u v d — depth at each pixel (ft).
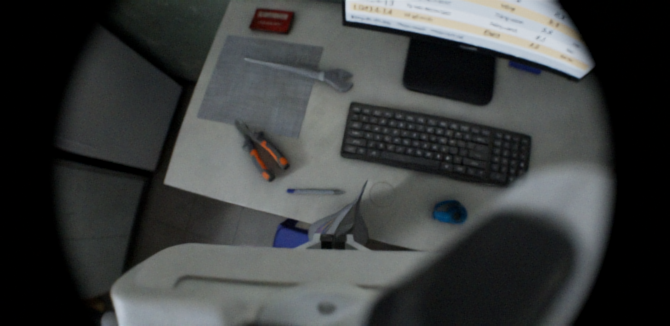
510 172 1.733
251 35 2.155
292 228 2.862
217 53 2.156
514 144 1.750
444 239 1.767
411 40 1.982
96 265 3.554
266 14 2.124
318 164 1.925
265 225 4.356
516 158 1.740
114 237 3.898
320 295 0.276
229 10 2.225
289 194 1.907
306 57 2.070
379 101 1.963
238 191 1.942
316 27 2.113
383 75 1.994
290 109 2.008
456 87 1.892
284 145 1.970
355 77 2.011
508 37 1.377
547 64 1.457
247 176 1.955
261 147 1.983
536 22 1.198
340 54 2.053
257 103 2.040
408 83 1.926
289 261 0.430
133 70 3.543
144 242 4.488
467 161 1.770
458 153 1.794
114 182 3.733
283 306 0.279
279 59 2.087
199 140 2.037
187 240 4.426
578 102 1.830
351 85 1.971
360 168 1.894
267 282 0.370
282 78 2.057
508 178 1.730
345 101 1.986
